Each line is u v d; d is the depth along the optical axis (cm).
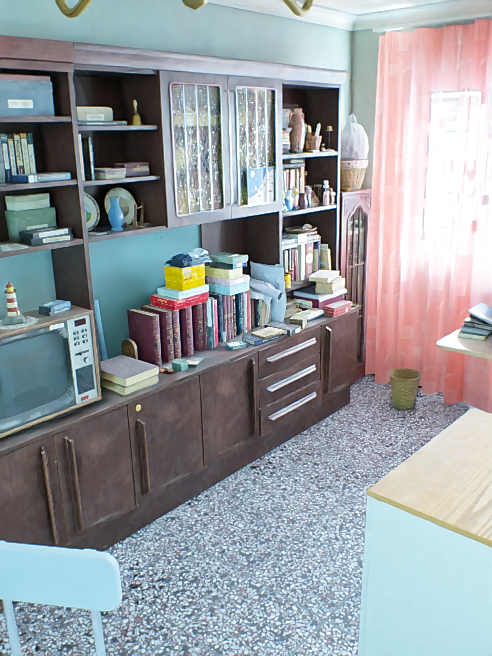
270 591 257.4
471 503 179.9
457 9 375.3
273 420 356.1
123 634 236.2
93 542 279.2
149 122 285.4
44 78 239.1
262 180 340.1
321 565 272.3
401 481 192.2
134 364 291.2
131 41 294.3
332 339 395.2
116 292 315.2
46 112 241.3
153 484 296.6
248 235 378.9
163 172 287.6
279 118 340.8
